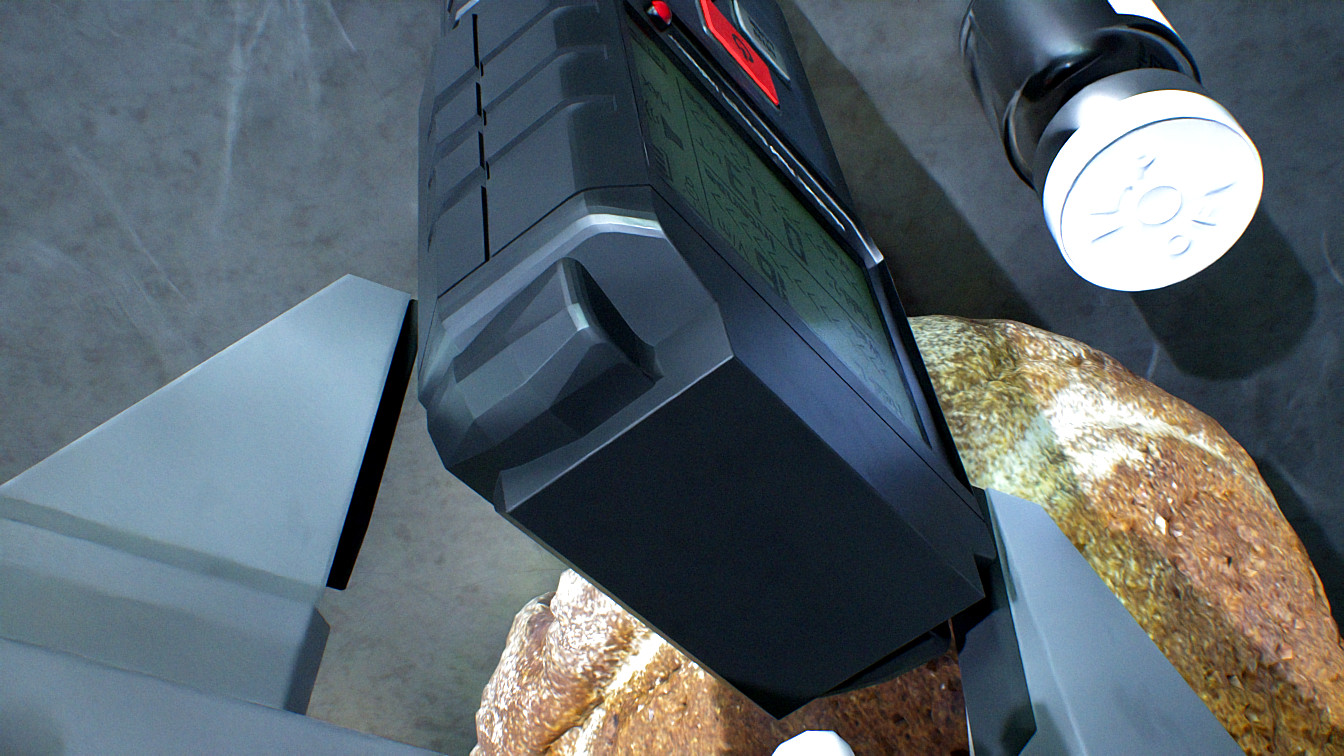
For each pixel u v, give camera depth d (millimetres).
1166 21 228
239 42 235
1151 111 204
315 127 245
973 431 217
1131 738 130
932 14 246
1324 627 228
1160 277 220
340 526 115
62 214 249
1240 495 237
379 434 132
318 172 250
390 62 240
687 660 251
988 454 215
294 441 122
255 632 98
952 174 265
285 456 119
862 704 223
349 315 141
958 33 249
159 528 107
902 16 246
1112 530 215
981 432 217
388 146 249
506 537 304
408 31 237
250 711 82
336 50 238
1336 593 346
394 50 239
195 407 121
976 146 262
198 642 96
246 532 110
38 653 80
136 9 230
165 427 117
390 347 139
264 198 252
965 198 269
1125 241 215
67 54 233
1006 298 283
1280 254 285
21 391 269
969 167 265
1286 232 282
